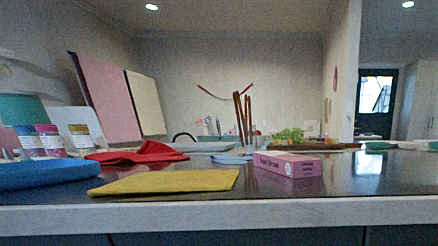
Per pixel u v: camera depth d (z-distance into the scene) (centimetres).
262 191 35.9
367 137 326.6
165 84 498.3
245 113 93.3
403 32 477.8
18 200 32.6
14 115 89.7
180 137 542.2
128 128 387.5
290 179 43.6
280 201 31.9
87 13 356.8
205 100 514.3
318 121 511.0
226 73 496.0
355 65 287.2
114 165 61.4
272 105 525.2
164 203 31.5
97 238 35.7
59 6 313.4
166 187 35.3
